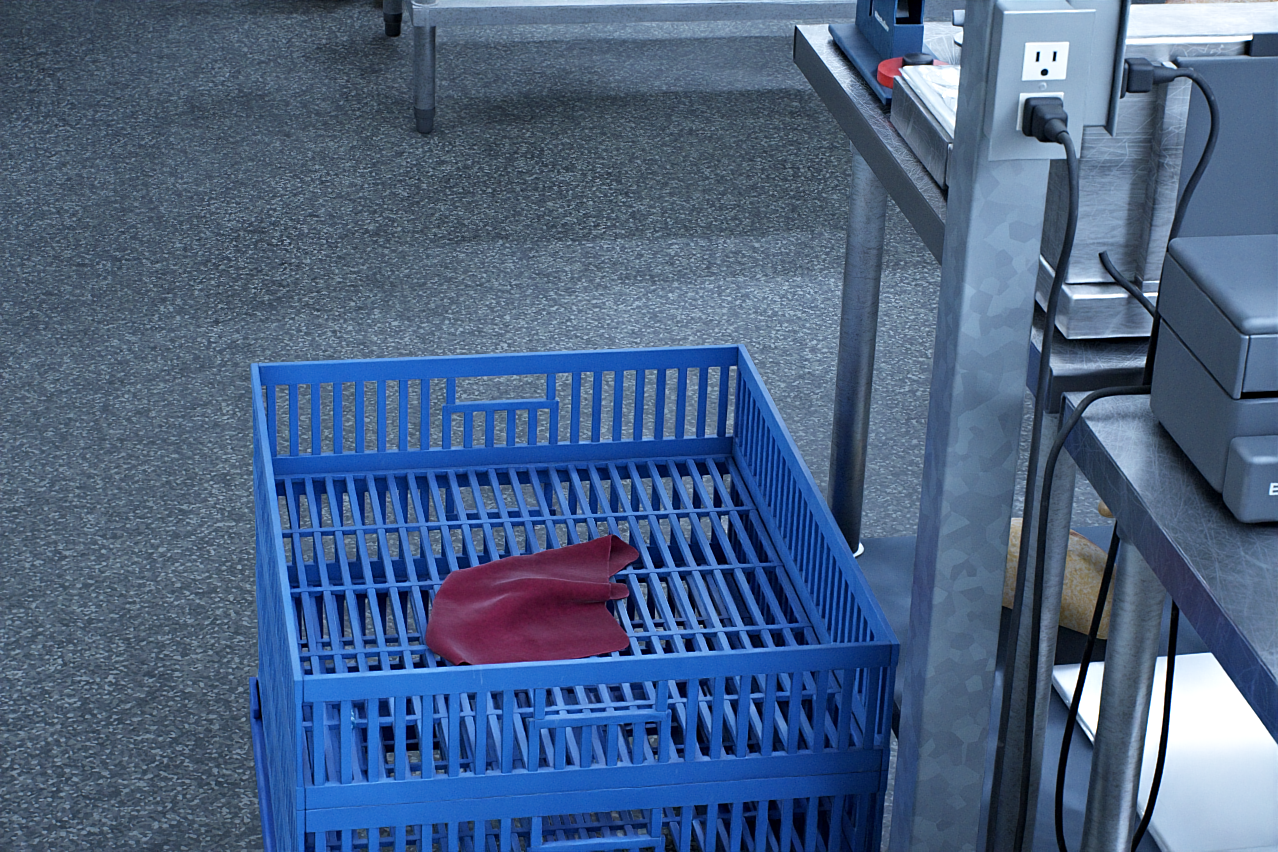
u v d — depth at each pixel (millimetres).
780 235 4881
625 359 3055
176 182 5000
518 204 4967
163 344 4368
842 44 2958
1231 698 2914
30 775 3261
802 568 2842
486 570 2829
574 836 2913
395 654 2713
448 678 2430
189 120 5294
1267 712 1840
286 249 4737
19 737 3333
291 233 4803
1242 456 1992
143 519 3842
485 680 2437
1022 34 2011
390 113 5374
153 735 3348
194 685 3455
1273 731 1832
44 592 3649
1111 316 2277
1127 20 2067
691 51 5788
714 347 3069
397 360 3007
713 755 2516
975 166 2103
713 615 2799
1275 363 1996
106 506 3872
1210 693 2922
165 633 3566
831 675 2702
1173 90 2198
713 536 3173
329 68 5601
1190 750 2819
